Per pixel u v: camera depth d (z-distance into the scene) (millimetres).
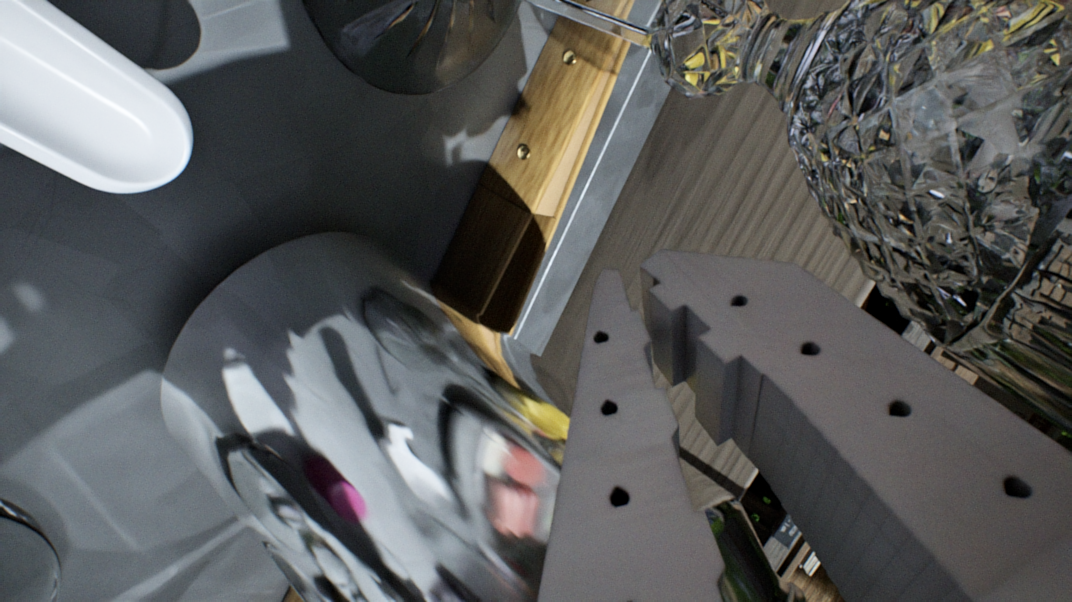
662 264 76
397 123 145
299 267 120
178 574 163
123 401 124
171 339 125
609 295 74
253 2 105
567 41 170
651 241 261
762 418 66
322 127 129
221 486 112
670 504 53
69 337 109
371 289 118
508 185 176
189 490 151
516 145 176
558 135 169
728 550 88
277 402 103
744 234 241
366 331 109
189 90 104
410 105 145
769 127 236
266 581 198
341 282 118
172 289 120
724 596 83
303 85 120
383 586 88
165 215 111
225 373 109
